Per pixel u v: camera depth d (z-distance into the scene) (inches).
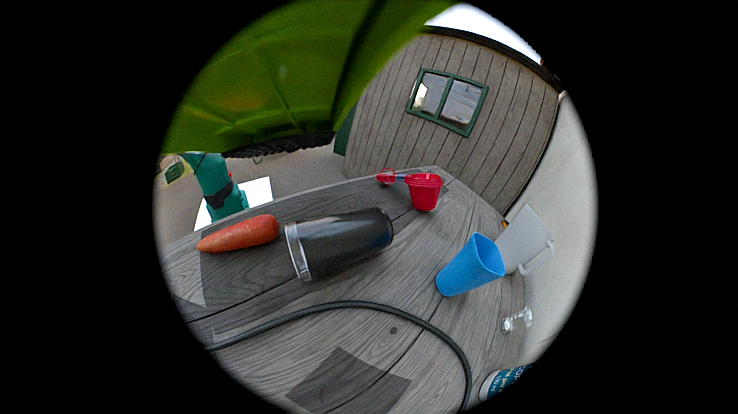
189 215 20.15
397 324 4.91
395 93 40.84
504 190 27.62
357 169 70.23
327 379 2.02
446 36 15.65
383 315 5.18
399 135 47.32
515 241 8.18
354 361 3.08
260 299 3.72
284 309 3.96
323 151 103.54
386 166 56.70
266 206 7.78
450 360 3.17
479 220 16.09
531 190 19.02
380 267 7.31
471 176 34.33
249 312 2.96
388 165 55.80
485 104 22.64
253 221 4.98
